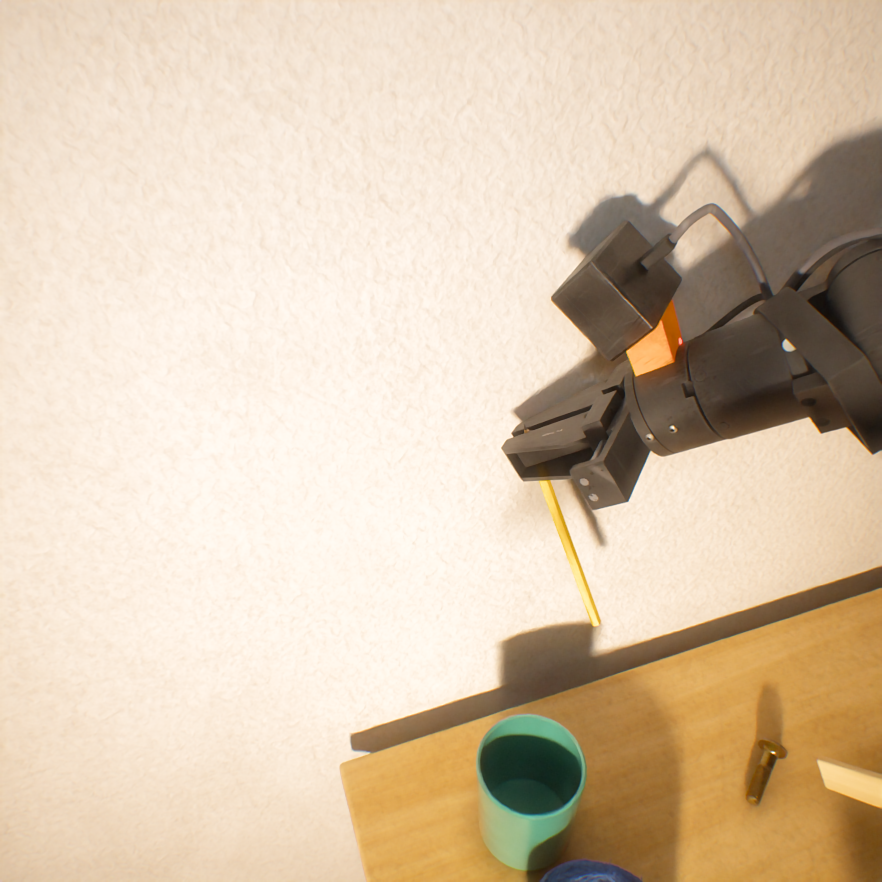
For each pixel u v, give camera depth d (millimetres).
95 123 334
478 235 428
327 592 557
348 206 393
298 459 478
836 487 701
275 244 392
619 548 645
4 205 341
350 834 779
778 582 768
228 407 439
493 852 571
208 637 544
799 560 757
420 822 598
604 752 642
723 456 619
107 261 369
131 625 513
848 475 696
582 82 396
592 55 389
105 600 492
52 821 607
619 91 406
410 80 367
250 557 512
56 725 545
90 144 338
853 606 762
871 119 471
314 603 560
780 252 510
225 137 354
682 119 428
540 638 685
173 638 533
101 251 366
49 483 429
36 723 537
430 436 503
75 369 396
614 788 617
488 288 450
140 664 537
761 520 692
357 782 625
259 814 701
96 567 475
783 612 809
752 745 645
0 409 395
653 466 597
